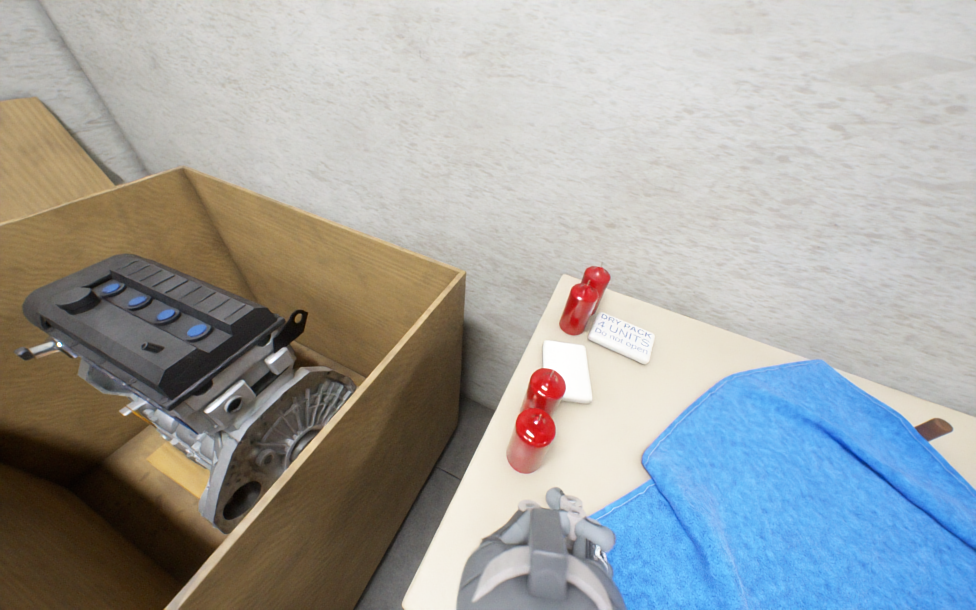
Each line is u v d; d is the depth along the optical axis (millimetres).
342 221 1045
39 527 623
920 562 398
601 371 561
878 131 447
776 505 429
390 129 768
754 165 525
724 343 634
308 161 947
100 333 580
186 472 909
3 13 981
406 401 669
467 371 1273
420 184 828
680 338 633
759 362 607
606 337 593
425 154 769
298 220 851
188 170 930
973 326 531
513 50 570
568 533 201
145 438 1071
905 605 367
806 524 416
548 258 799
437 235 908
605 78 539
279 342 689
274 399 712
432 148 752
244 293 1243
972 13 365
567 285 715
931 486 463
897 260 522
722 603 339
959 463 499
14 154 1043
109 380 804
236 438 662
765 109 481
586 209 685
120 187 834
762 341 697
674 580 364
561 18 517
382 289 879
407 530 1049
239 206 931
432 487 1143
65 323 613
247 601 416
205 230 1046
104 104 1220
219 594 364
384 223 969
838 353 646
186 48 884
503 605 129
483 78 617
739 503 427
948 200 459
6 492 670
